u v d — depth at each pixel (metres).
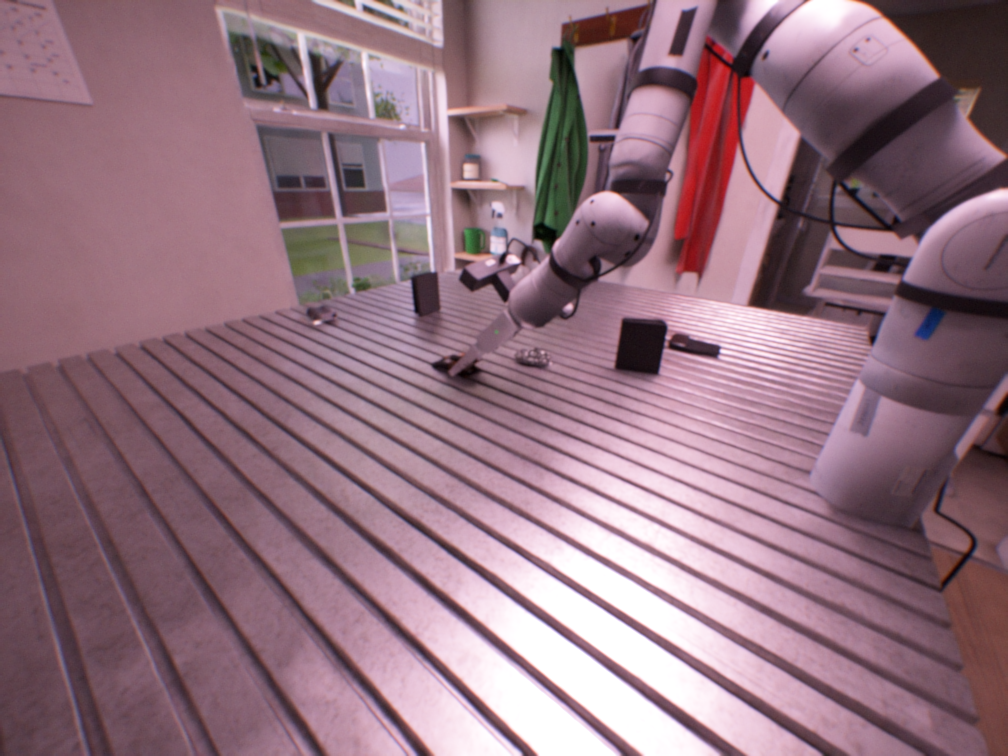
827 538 0.398
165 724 0.254
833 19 0.349
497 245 1.964
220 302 1.310
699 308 1.126
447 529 0.399
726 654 0.298
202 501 0.442
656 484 0.465
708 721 0.261
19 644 0.294
